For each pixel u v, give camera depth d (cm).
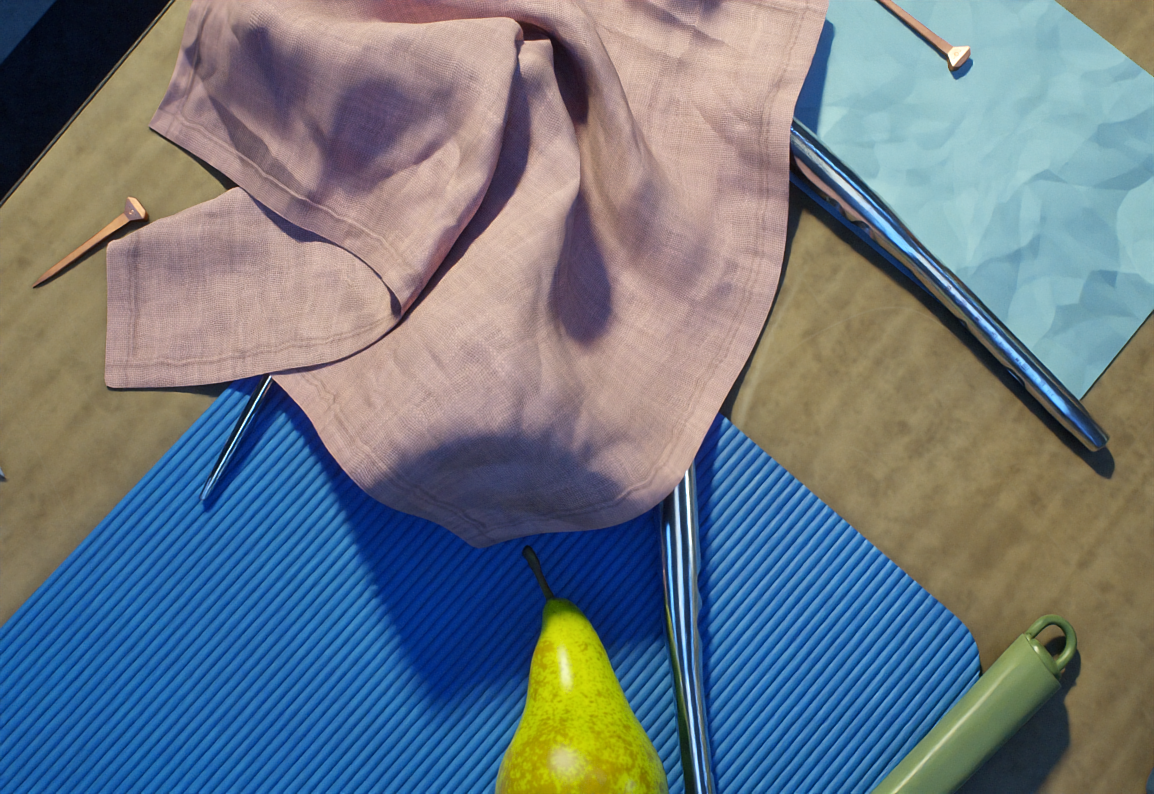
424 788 45.8
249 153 48.9
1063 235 49.6
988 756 44.0
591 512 43.7
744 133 48.9
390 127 46.5
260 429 47.9
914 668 46.5
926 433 48.4
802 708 46.3
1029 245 49.5
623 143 47.4
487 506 44.5
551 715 42.5
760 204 49.3
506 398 41.1
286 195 48.3
